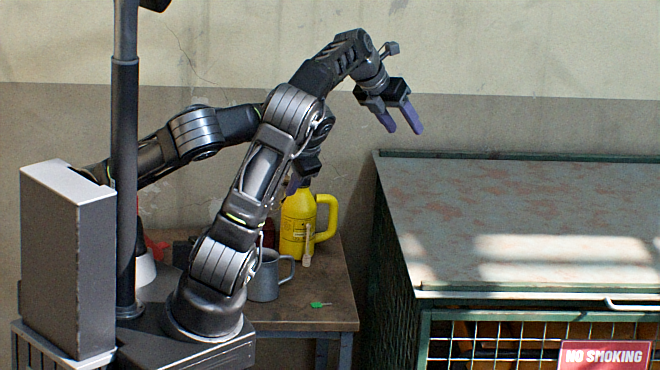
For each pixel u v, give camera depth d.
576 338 3.639
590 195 3.729
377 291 3.955
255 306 3.592
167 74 3.799
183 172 3.908
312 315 3.571
